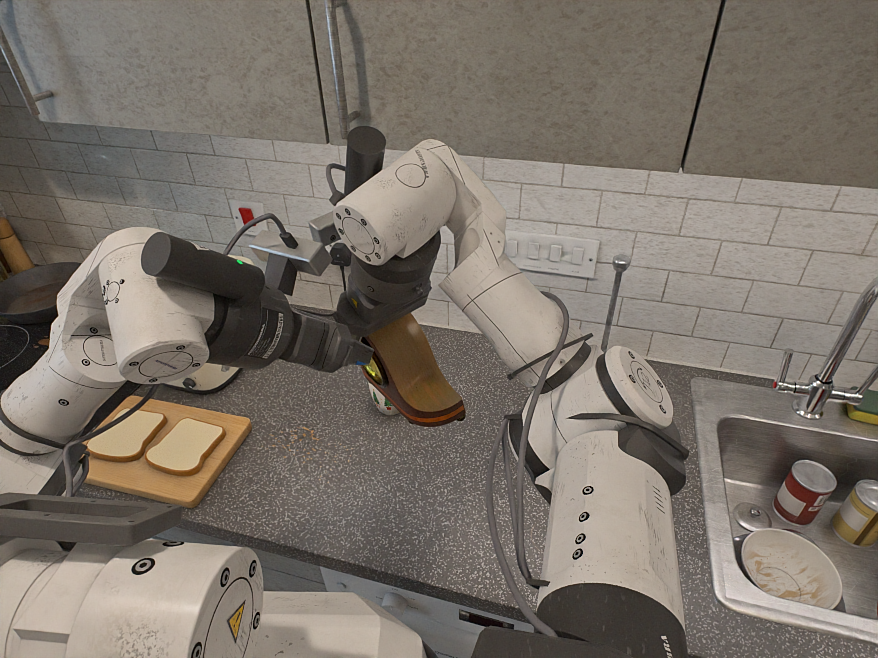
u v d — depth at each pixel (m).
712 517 0.891
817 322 1.054
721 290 1.070
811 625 0.755
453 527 0.891
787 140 0.602
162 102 0.790
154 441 1.020
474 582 0.817
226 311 0.484
